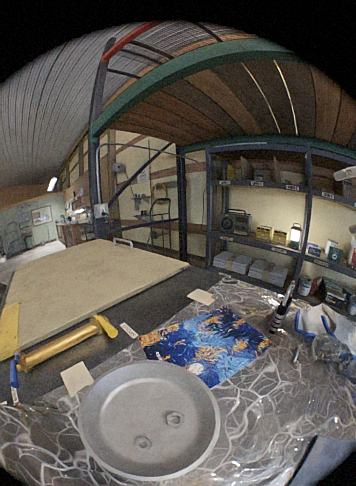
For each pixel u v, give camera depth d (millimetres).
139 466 69
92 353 239
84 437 81
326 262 759
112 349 251
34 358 181
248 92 333
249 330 273
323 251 972
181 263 548
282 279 1136
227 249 1843
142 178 2388
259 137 833
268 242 1136
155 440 104
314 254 861
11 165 3459
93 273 504
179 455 86
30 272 554
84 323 310
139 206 2714
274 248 1052
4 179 4480
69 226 3767
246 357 219
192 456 78
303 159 742
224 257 1557
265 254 1517
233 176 1260
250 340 250
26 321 268
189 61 166
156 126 879
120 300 377
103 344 260
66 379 180
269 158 1013
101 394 146
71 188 5084
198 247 2146
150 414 136
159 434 112
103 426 113
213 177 1465
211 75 264
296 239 947
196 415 131
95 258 649
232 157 1226
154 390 166
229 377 192
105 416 126
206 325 298
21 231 5365
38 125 1902
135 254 662
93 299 362
